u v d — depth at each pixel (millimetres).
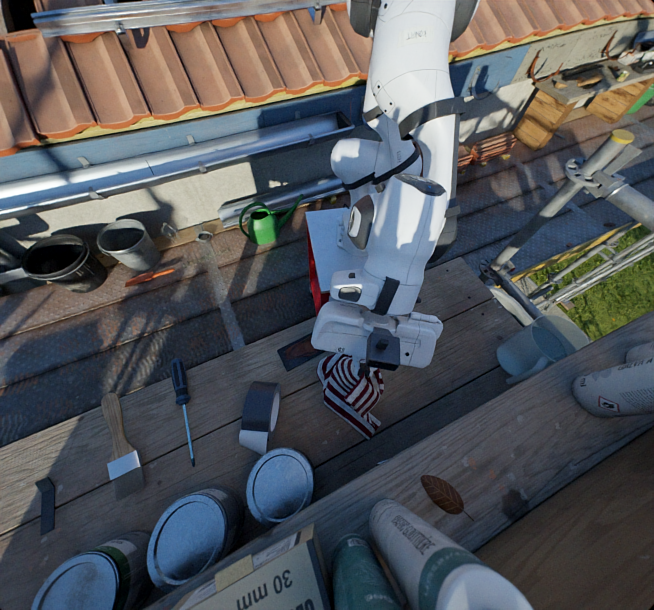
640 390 315
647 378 308
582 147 2543
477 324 718
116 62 1137
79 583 391
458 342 693
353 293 385
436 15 361
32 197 1187
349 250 1033
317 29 1366
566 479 344
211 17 1159
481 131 2523
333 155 751
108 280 1740
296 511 430
